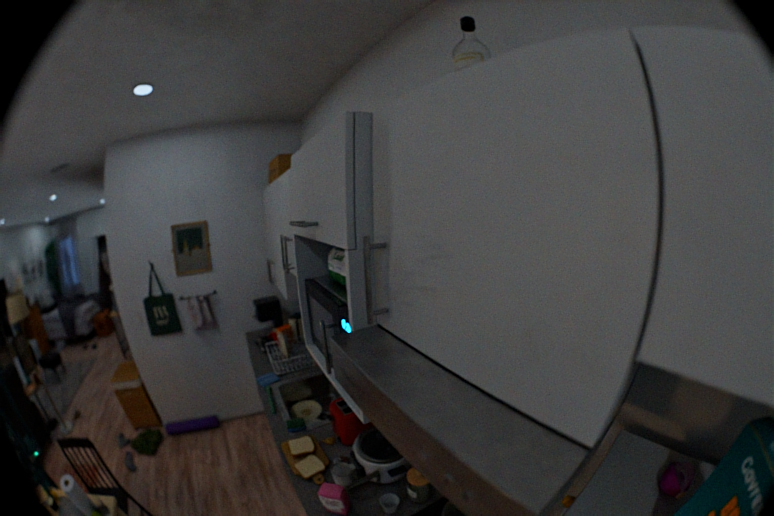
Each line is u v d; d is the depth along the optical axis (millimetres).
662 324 162
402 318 510
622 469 299
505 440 265
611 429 446
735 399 190
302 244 944
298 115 1940
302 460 941
